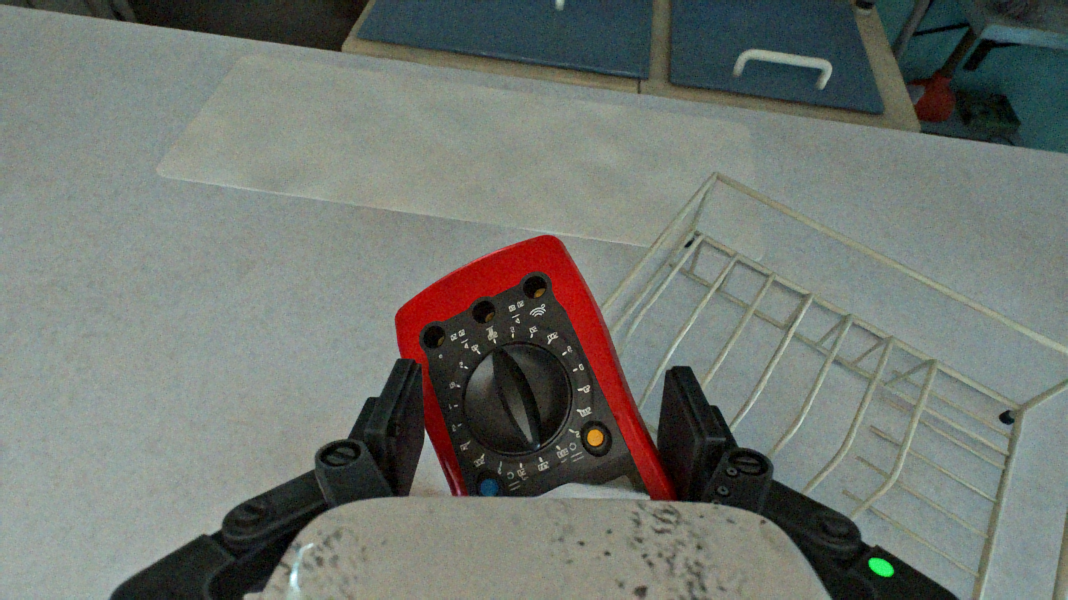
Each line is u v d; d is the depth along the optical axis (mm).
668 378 180
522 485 173
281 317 459
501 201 549
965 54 1049
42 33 649
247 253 493
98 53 636
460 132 602
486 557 101
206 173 542
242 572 121
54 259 476
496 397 184
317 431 408
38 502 368
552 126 618
